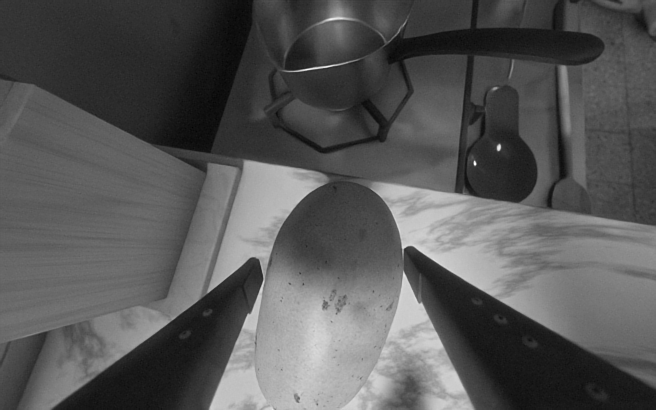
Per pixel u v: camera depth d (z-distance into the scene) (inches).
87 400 2.00
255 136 13.13
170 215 7.65
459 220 8.07
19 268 4.35
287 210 8.86
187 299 8.04
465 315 2.51
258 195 9.13
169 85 12.45
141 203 6.56
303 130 12.87
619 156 40.33
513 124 14.44
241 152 13.00
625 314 6.94
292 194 8.98
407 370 7.24
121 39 9.82
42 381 8.43
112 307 6.25
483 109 12.63
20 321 4.49
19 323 4.48
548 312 7.17
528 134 14.75
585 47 5.84
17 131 4.02
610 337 6.85
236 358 7.87
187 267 8.31
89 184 5.23
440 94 12.44
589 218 7.63
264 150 12.86
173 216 7.78
